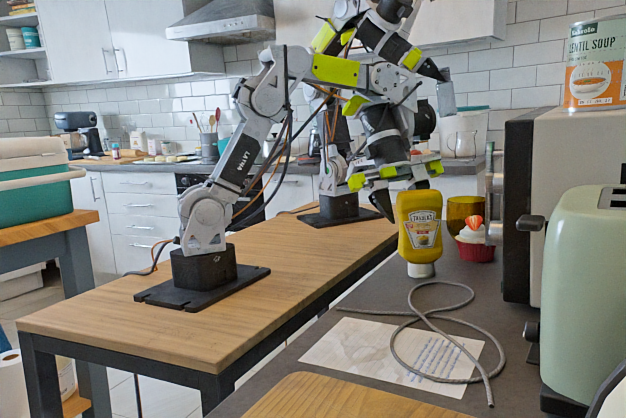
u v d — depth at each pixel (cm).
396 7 96.2
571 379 44.2
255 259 93.3
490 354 56.8
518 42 245.0
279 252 96.8
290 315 69.8
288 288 77.3
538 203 62.2
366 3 98.6
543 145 60.6
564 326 43.7
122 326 67.9
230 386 58.8
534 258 63.8
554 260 43.6
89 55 337.1
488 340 59.9
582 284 42.0
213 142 327.9
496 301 70.8
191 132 352.9
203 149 329.2
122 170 305.1
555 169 60.6
